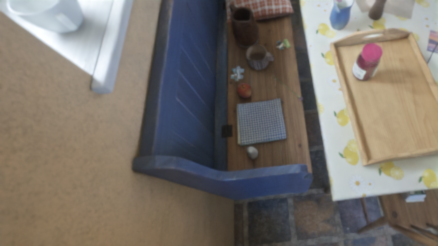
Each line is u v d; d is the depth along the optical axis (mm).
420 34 877
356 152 696
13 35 307
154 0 684
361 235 1292
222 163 991
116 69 454
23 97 311
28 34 326
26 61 319
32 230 305
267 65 1191
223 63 1193
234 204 1349
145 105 585
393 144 698
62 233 344
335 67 807
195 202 823
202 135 895
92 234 394
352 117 707
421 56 799
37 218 312
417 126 721
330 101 763
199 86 917
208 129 972
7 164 285
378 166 680
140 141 550
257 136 1023
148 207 554
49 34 464
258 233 1290
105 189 432
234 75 1159
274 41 1252
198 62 934
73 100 385
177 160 541
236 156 1003
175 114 691
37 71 333
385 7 925
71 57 443
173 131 669
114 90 482
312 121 1558
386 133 712
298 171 757
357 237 1288
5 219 278
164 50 642
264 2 1224
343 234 1293
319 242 1277
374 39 836
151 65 632
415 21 902
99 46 454
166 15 692
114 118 474
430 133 713
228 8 1243
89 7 494
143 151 529
